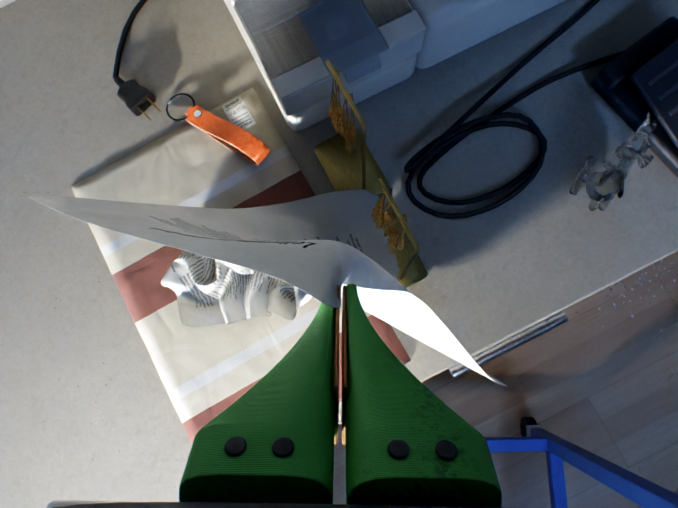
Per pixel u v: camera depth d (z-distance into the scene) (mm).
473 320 417
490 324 416
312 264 157
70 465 415
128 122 470
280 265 153
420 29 380
